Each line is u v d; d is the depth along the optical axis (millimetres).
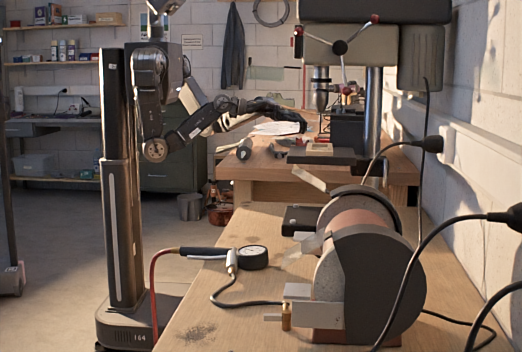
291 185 1917
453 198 1327
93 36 4976
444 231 1412
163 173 4678
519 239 857
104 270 3253
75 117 4680
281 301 995
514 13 890
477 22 1124
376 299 755
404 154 2108
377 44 1325
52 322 2566
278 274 1163
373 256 742
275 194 1931
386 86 2830
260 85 4892
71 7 4941
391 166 1858
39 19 4896
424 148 1193
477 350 835
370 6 1289
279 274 1163
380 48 1327
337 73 4787
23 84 5160
